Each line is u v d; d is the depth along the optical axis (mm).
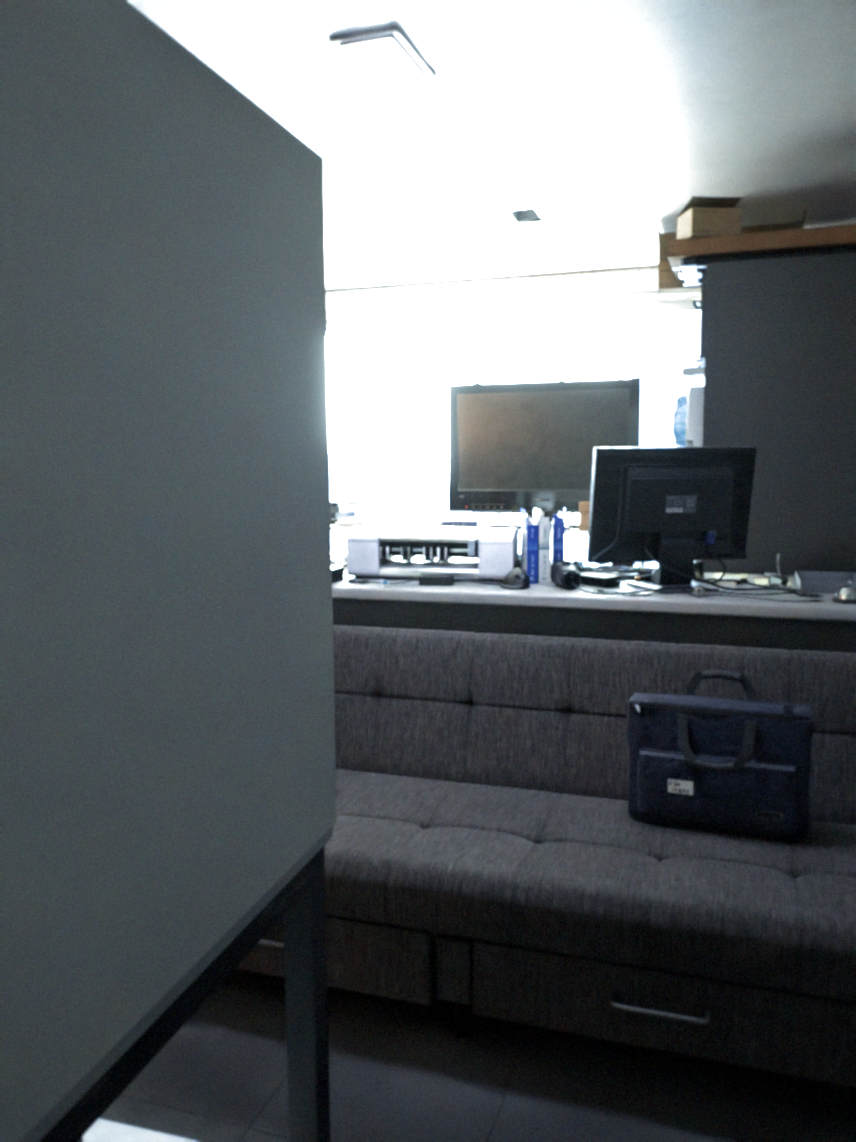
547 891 1885
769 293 2999
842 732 2261
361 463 4976
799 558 3054
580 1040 2040
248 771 1091
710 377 3085
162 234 893
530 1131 1765
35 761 736
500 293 4605
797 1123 1781
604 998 1865
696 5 1849
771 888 1860
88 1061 810
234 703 1054
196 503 964
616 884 1885
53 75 739
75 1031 792
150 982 902
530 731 2495
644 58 2092
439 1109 1827
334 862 2035
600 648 2476
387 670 2654
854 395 2950
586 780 2426
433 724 2584
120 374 833
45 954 753
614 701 2440
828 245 2929
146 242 867
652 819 2195
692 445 3220
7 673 704
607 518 2685
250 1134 1763
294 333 1188
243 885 1085
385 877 1987
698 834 2135
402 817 2266
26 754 726
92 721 805
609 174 2947
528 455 4409
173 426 919
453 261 4226
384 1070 1945
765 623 2521
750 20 1914
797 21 1920
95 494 802
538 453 4392
